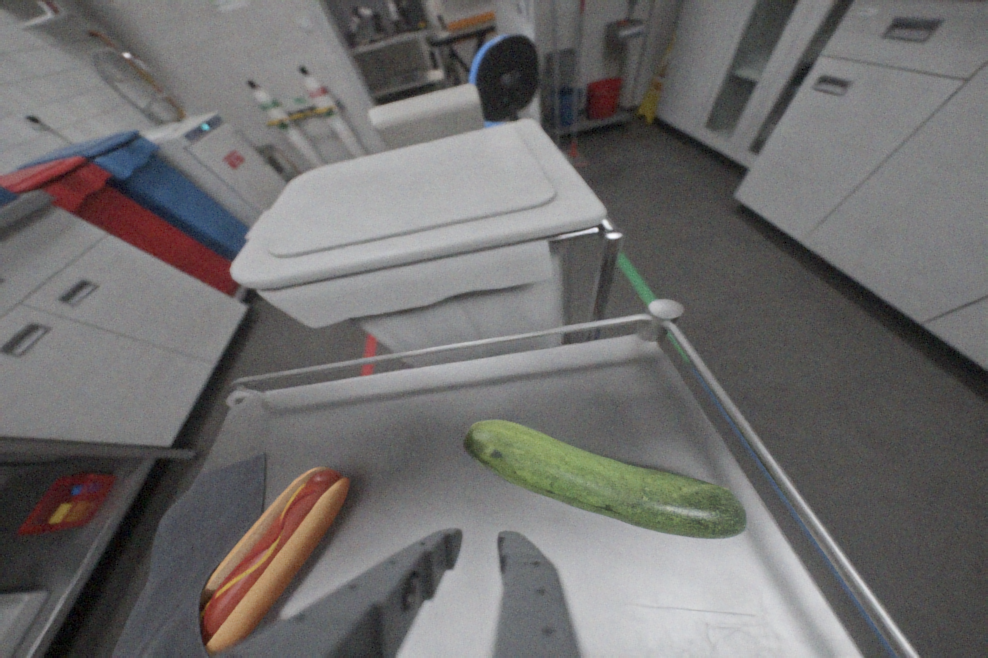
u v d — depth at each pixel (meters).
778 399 0.943
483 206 0.337
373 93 4.205
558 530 0.190
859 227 1.001
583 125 2.317
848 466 0.806
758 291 1.211
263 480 0.246
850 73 0.914
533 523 0.195
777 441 0.872
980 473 0.750
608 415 0.230
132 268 1.179
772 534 0.171
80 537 0.899
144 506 1.105
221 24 1.880
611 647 0.155
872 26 0.839
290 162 2.599
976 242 0.764
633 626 0.158
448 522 0.204
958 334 0.842
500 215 0.330
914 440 0.816
